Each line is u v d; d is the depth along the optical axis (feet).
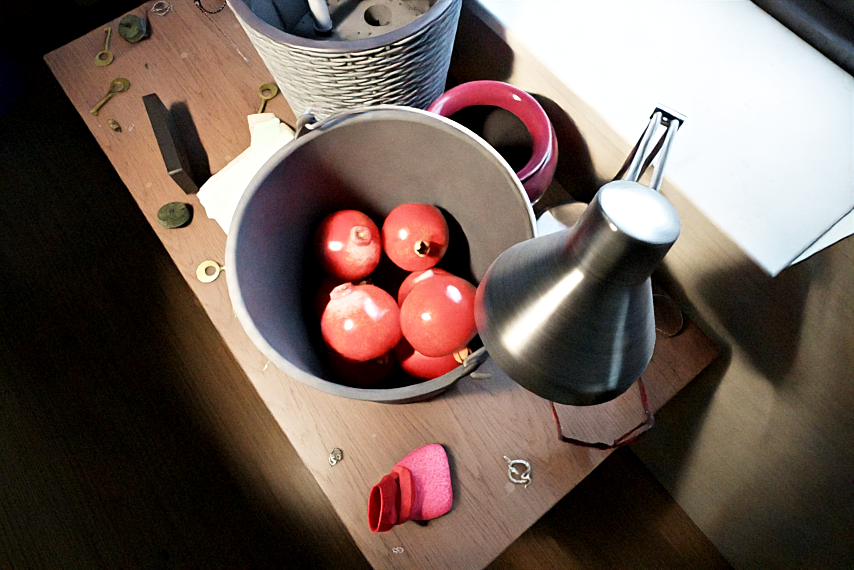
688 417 3.276
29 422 4.664
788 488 2.807
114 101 2.825
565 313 1.041
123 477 4.497
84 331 4.949
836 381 2.041
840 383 2.031
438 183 2.020
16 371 4.823
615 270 0.966
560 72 2.182
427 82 2.218
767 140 2.060
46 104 5.864
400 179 2.065
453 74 3.119
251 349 2.347
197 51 2.939
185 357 4.855
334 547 4.299
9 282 5.128
